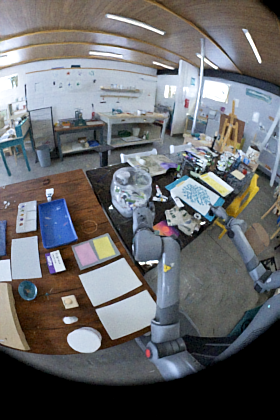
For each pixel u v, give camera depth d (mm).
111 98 3200
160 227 684
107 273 441
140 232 363
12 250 435
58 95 2586
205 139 2366
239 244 382
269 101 1918
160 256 290
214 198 875
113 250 536
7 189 799
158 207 821
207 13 646
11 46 1480
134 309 303
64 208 728
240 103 2925
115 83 3028
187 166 1300
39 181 925
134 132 3733
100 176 1084
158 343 109
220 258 1045
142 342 323
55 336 154
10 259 393
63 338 156
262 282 170
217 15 582
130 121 2968
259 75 1664
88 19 1311
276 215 1344
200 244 1262
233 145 1818
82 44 2572
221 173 1218
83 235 596
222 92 3458
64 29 1548
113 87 3063
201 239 1320
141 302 328
